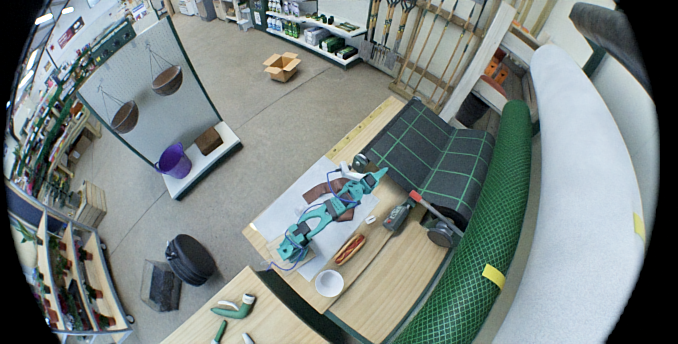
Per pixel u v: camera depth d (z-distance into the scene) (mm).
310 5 2515
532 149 552
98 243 981
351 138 935
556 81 201
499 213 306
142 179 1626
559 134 158
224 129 1818
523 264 299
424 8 1515
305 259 648
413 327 242
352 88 2387
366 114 2167
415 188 722
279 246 667
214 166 1741
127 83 820
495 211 316
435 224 660
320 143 1945
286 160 1835
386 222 688
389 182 827
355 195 520
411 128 856
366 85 2433
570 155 121
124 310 821
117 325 583
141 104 1017
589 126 97
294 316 534
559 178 132
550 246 100
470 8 1203
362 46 2317
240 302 540
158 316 938
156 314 942
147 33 741
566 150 132
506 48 501
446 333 196
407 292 608
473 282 241
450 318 213
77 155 1579
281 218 732
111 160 1709
